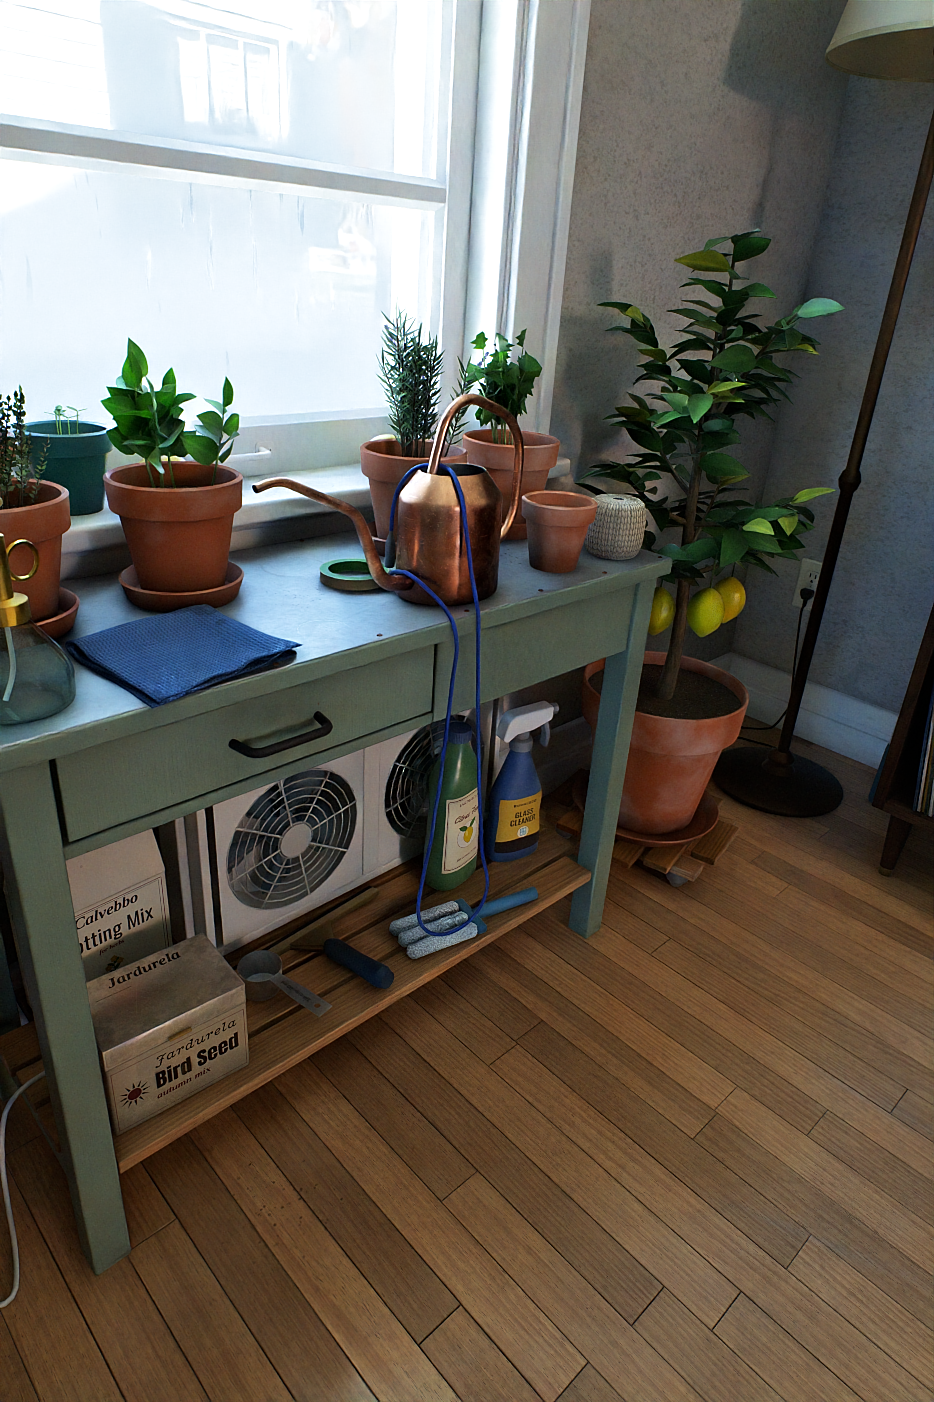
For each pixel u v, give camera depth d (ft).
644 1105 3.641
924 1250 3.154
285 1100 3.561
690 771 4.760
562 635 3.476
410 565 2.980
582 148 4.130
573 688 5.693
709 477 4.920
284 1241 3.050
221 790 2.573
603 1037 3.956
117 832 2.377
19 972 3.550
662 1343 2.827
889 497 5.882
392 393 3.228
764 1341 2.850
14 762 2.047
